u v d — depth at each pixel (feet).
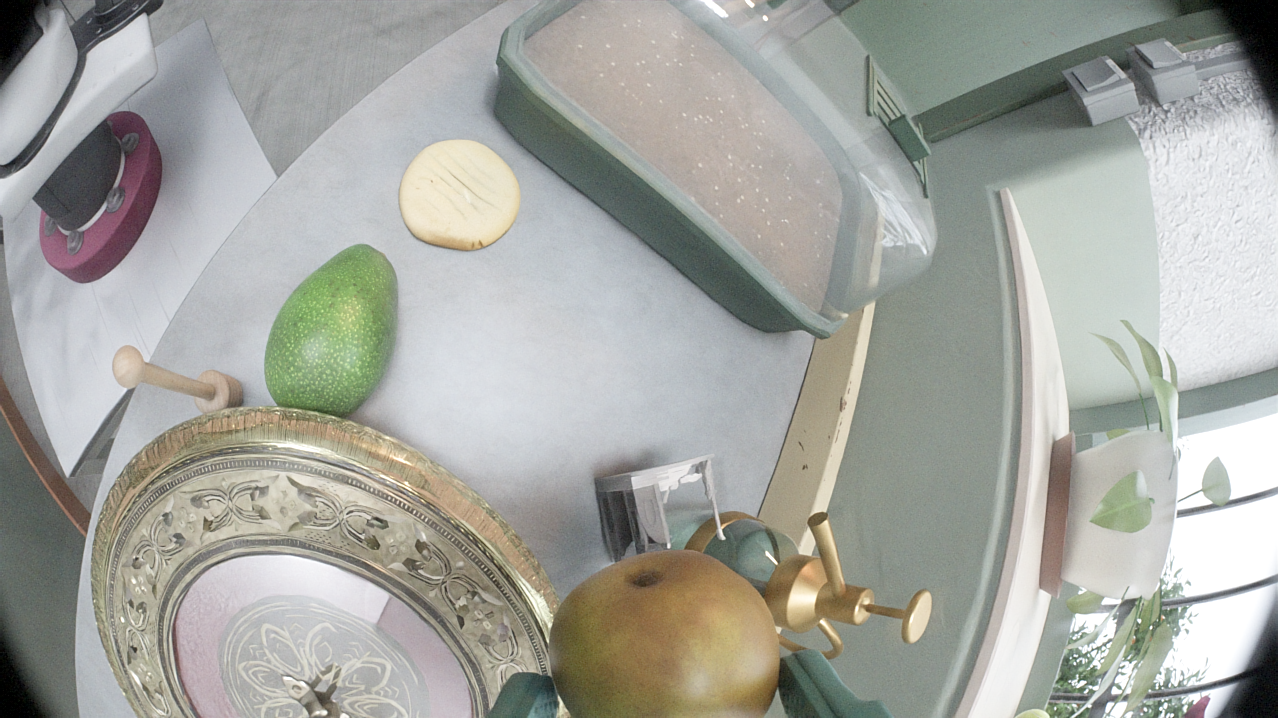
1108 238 0.812
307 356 0.444
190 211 0.843
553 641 0.314
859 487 0.947
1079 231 0.886
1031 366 0.707
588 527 0.809
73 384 0.537
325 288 0.480
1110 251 0.835
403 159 0.716
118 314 0.676
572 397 0.833
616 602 0.303
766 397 1.102
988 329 0.852
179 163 0.807
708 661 0.259
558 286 0.851
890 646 0.640
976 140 1.160
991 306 0.871
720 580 0.318
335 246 0.638
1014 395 0.725
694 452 0.960
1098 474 0.660
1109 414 1.241
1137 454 0.557
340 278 0.501
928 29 3.142
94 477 1.426
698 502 0.947
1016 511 0.590
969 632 0.532
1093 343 1.134
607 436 0.859
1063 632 0.942
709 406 1.000
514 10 0.883
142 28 0.314
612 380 0.882
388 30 3.193
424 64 0.750
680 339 0.984
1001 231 0.942
